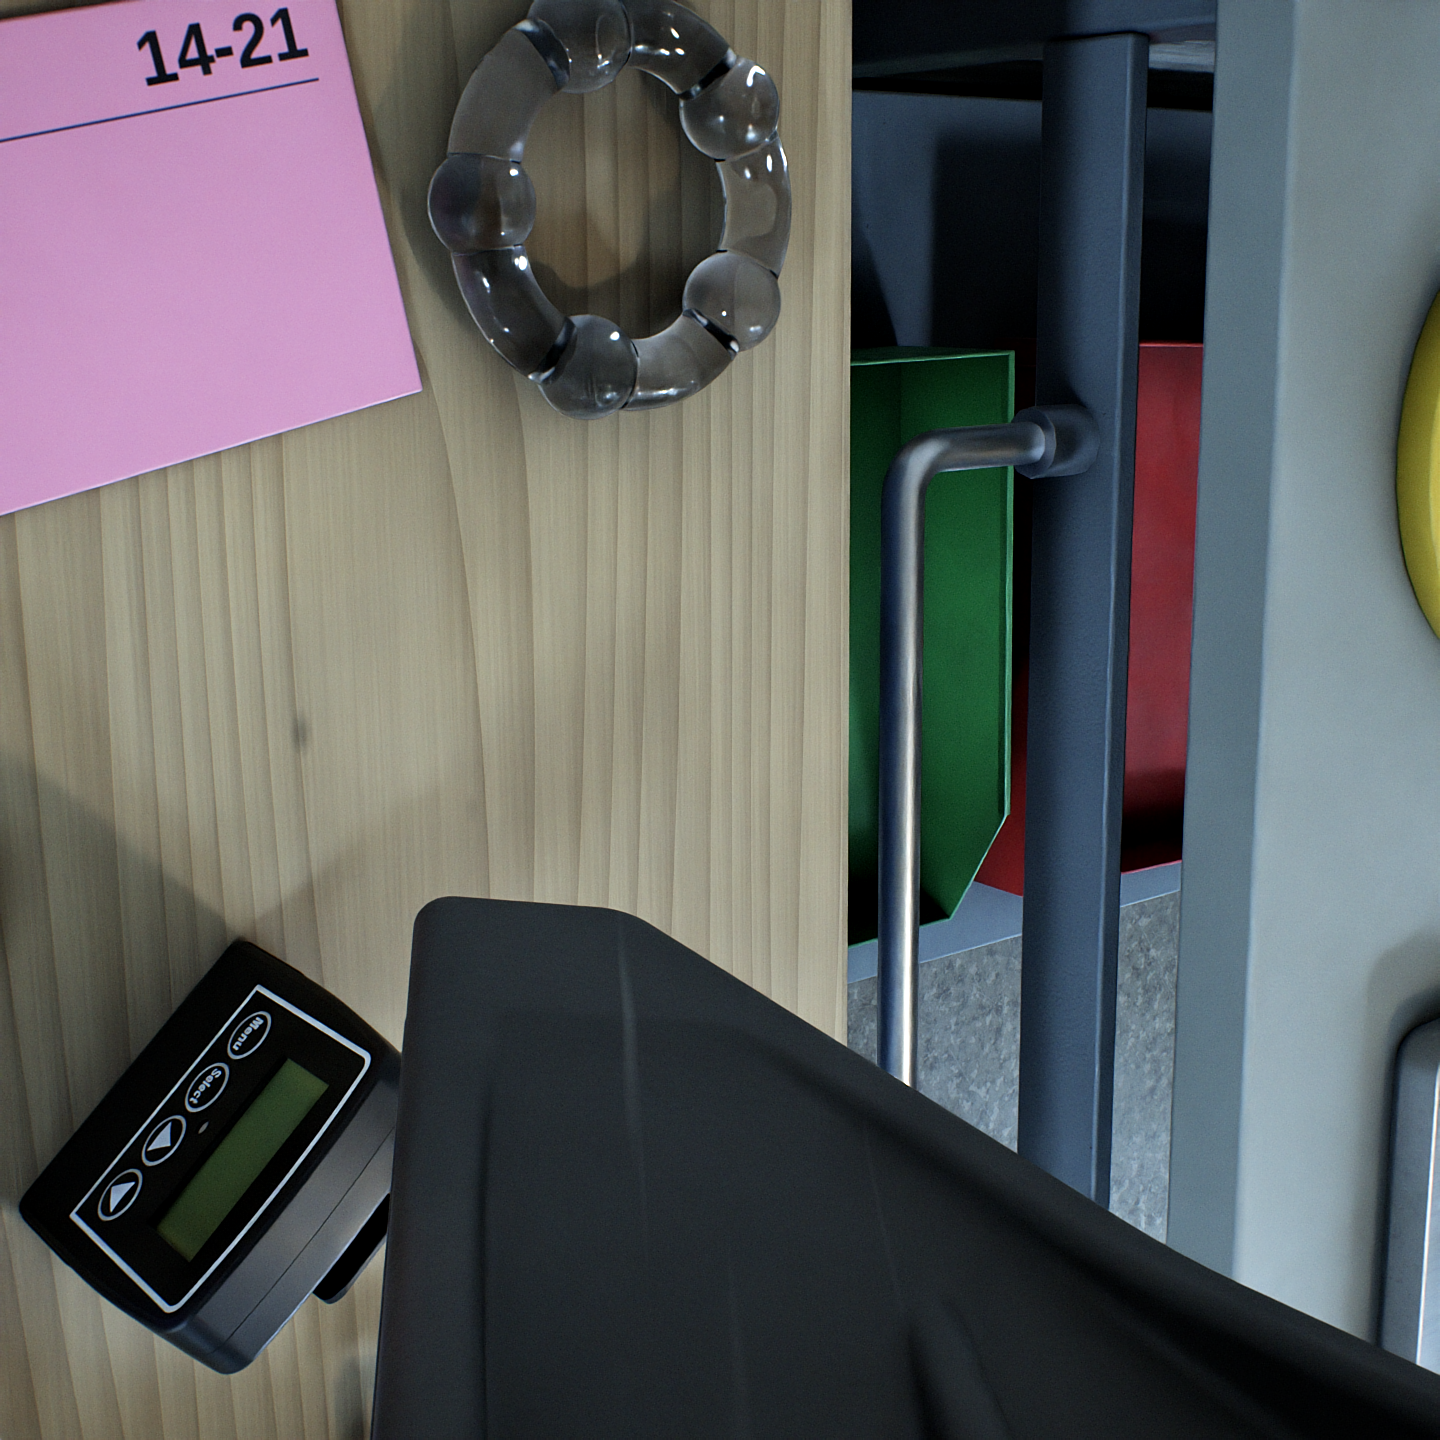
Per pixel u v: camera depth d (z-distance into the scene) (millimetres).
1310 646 640
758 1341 89
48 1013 368
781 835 467
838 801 475
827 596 463
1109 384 687
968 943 1568
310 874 395
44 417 347
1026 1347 91
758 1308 90
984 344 1475
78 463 352
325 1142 330
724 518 442
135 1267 336
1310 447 623
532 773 422
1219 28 610
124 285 352
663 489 431
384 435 389
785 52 431
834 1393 87
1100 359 689
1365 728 664
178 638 371
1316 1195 692
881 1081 103
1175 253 1581
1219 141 616
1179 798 1687
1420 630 674
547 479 413
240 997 372
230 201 361
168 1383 395
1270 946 653
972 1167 98
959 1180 98
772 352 442
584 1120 99
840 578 464
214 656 376
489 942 110
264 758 385
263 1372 407
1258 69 601
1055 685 726
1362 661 657
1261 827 640
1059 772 730
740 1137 99
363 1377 422
